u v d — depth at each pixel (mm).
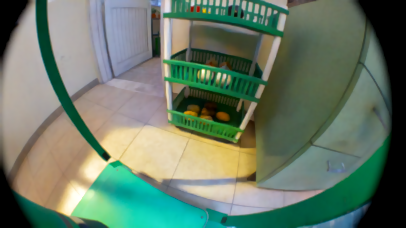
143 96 1049
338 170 162
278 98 461
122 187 298
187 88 853
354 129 111
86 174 452
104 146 620
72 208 268
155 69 1547
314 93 220
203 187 519
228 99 864
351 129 117
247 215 149
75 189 361
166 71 498
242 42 584
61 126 650
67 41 600
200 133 782
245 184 529
